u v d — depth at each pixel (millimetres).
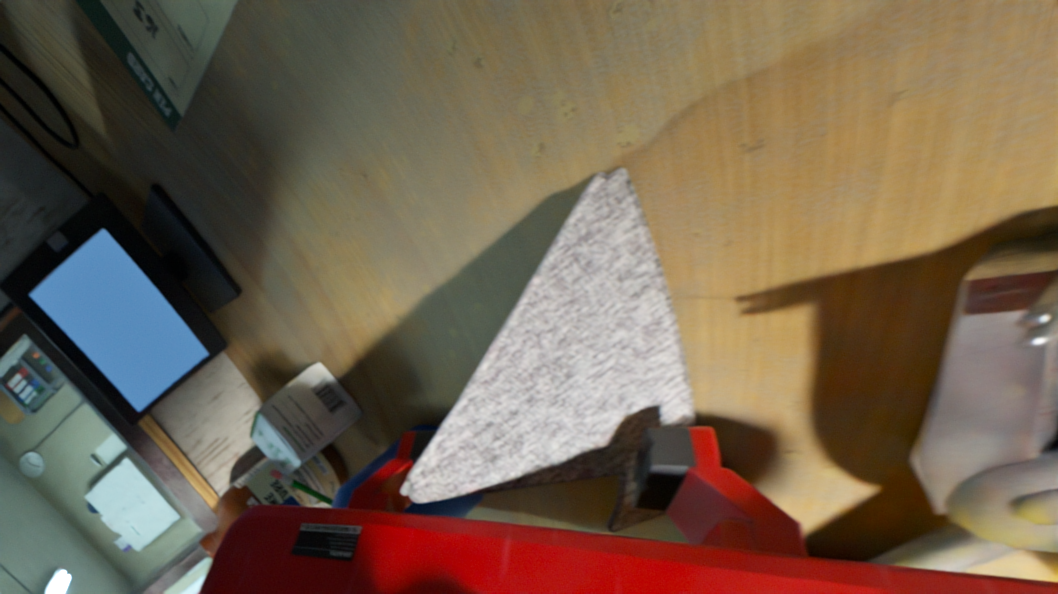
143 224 260
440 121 57
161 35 85
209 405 447
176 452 463
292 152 105
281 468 331
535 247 64
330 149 91
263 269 204
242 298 263
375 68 56
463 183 67
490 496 171
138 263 254
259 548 121
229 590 121
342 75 64
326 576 97
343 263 143
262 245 182
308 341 236
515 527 65
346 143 85
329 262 150
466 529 74
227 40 74
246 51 74
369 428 255
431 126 60
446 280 102
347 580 92
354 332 182
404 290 125
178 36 82
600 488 96
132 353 297
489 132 50
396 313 141
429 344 138
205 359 309
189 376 317
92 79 134
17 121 240
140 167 193
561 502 121
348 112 74
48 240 228
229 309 301
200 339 298
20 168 292
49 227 332
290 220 145
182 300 277
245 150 121
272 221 155
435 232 89
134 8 79
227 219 184
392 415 214
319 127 86
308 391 249
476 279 90
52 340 281
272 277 204
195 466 482
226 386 436
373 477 111
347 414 246
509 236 68
